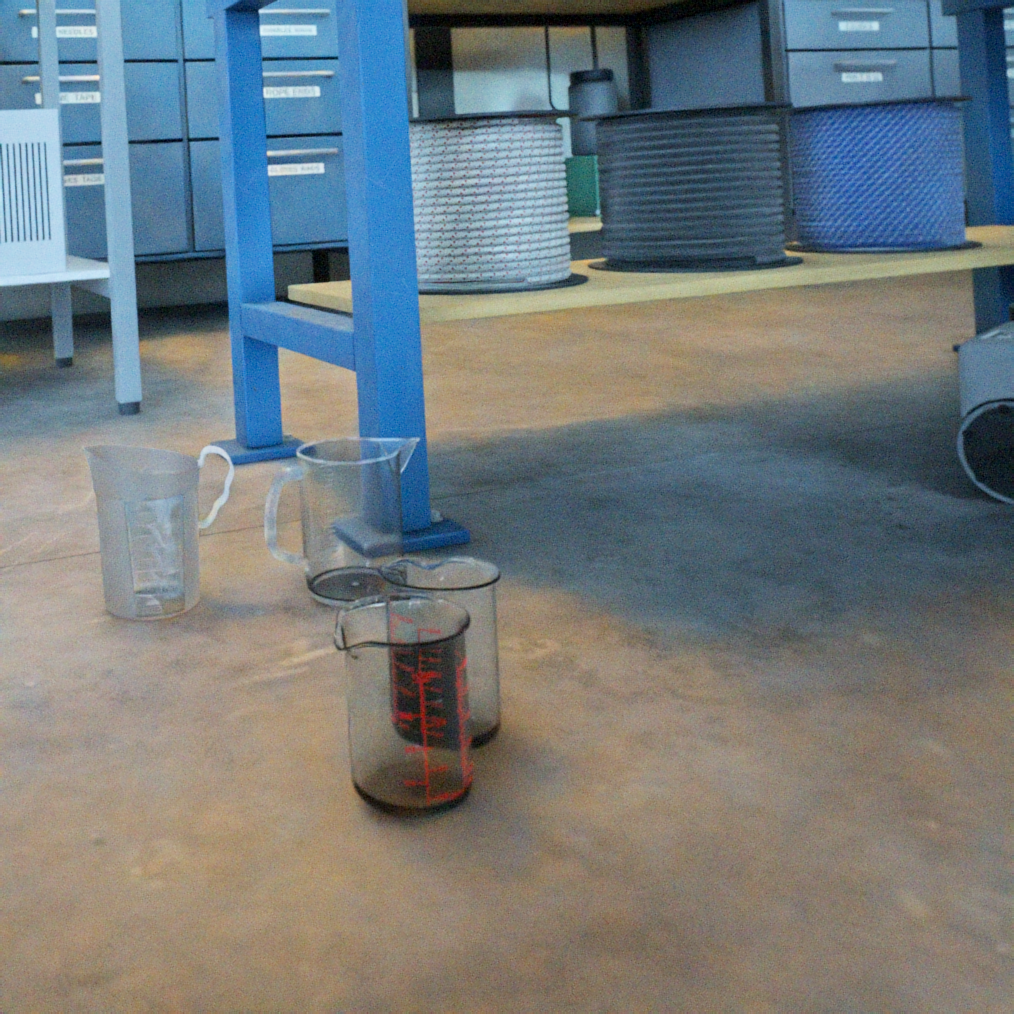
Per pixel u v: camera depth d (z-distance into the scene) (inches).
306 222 107.92
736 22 133.78
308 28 108.52
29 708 30.19
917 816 23.11
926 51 134.05
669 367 75.45
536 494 47.56
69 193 100.68
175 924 20.98
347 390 73.50
